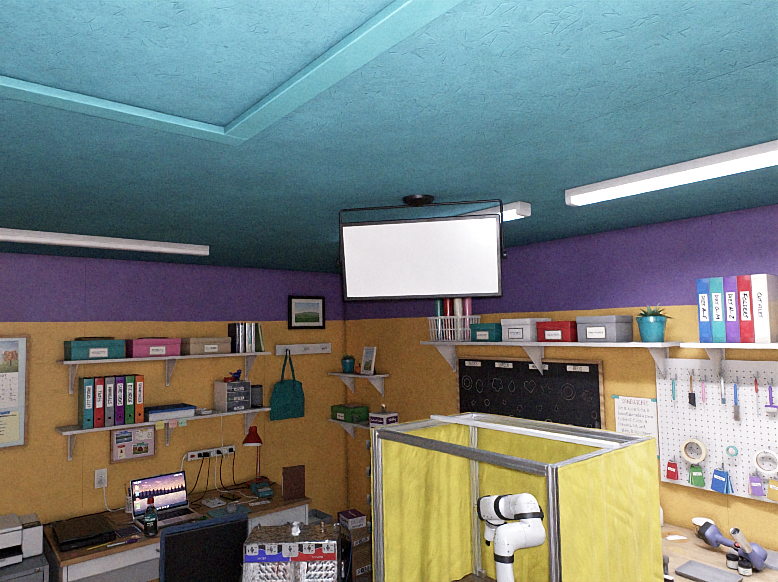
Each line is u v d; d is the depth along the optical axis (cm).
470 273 197.0
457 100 116.4
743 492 229.6
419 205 202.0
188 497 363.2
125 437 346.4
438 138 139.5
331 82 102.7
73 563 266.9
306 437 432.6
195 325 380.8
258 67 100.2
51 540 291.6
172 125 122.3
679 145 148.7
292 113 121.6
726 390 235.5
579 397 291.1
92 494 333.6
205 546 269.4
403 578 224.9
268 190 187.3
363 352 422.8
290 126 129.3
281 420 419.3
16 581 258.9
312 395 438.5
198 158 151.6
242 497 360.8
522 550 233.1
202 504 347.7
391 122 128.1
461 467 249.4
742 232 234.6
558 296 303.6
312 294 444.3
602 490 163.9
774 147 146.0
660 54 98.3
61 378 326.8
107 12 82.2
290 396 415.1
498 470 243.8
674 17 86.6
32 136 132.4
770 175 181.1
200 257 349.1
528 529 175.2
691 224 250.6
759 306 210.6
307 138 137.6
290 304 428.2
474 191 194.4
